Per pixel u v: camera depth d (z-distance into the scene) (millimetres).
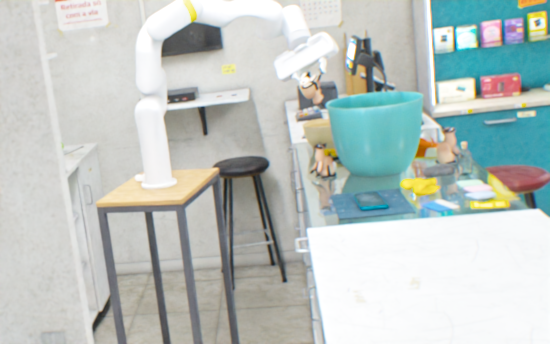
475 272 1705
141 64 2709
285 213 4600
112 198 2747
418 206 2767
